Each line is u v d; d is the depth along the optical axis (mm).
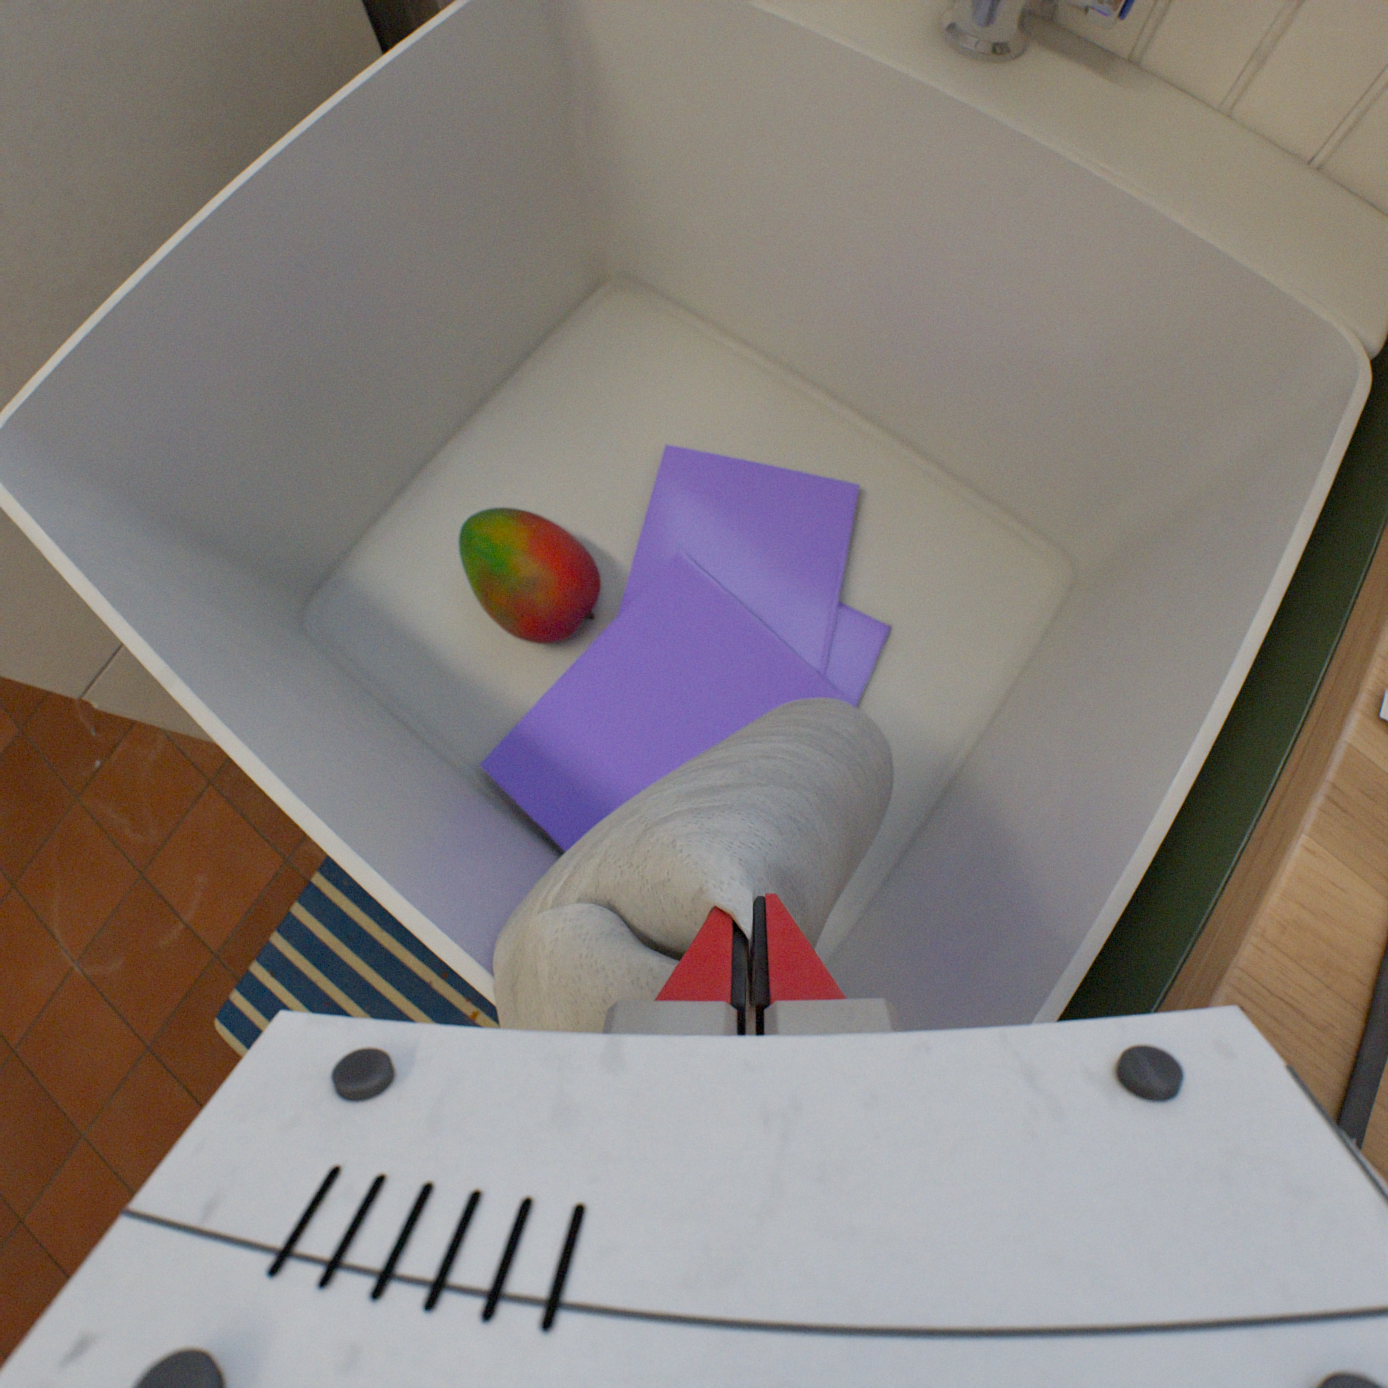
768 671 579
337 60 607
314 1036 73
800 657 595
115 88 475
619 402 676
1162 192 353
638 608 591
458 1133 62
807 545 618
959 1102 63
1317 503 307
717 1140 61
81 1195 1009
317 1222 52
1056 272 423
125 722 1203
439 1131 62
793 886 163
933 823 554
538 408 677
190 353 407
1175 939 272
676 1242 52
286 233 411
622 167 582
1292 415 373
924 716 601
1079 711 426
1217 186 355
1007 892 357
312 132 383
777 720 315
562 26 469
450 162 476
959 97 371
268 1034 73
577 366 687
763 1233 52
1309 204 353
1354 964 227
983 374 530
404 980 1089
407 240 490
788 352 655
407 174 454
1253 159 361
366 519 636
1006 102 370
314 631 629
